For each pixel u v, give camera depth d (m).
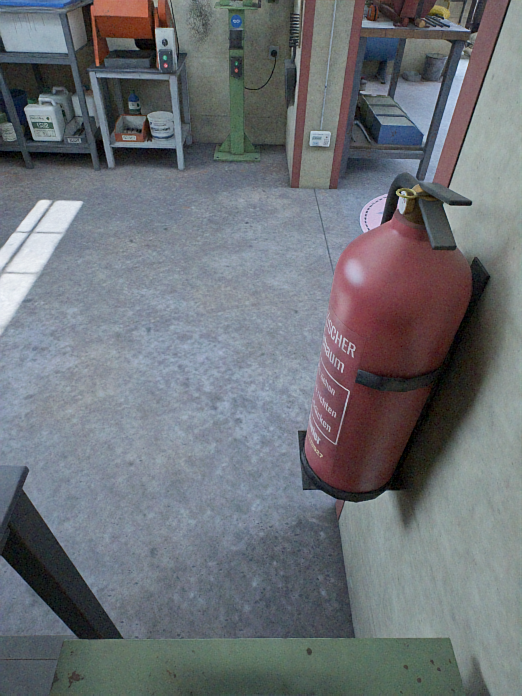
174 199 2.741
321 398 0.620
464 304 0.470
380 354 0.496
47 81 3.175
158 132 2.990
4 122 3.043
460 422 0.553
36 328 1.838
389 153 2.944
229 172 3.069
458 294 0.458
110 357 1.729
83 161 3.130
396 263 0.452
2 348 1.747
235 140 3.209
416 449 0.696
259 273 2.181
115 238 2.381
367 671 0.482
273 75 3.166
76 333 1.823
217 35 3.000
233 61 2.823
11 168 3.005
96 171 3.012
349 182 3.008
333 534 1.248
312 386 1.651
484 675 0.490
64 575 0.594
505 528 0.454
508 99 0.460
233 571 1.168
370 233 0.492
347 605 1.117
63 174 2.960
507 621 0.449
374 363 0.508
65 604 0.627
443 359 0.536
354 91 2.684
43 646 0.851
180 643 0.496
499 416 0.468
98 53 2.673
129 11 2.534
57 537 1.218
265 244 2.383
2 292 2.008
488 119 0.498
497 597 0.467
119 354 1.742
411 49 5.184
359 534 1.037
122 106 3.224
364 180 3.040
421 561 0.670
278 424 1.519
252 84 3.204
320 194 2.857
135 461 1.398
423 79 5.208
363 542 1.001
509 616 0.445
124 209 2.625
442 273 0.450
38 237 2.364
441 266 0.450
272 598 1.124
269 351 1.781
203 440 1.463
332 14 2.282
